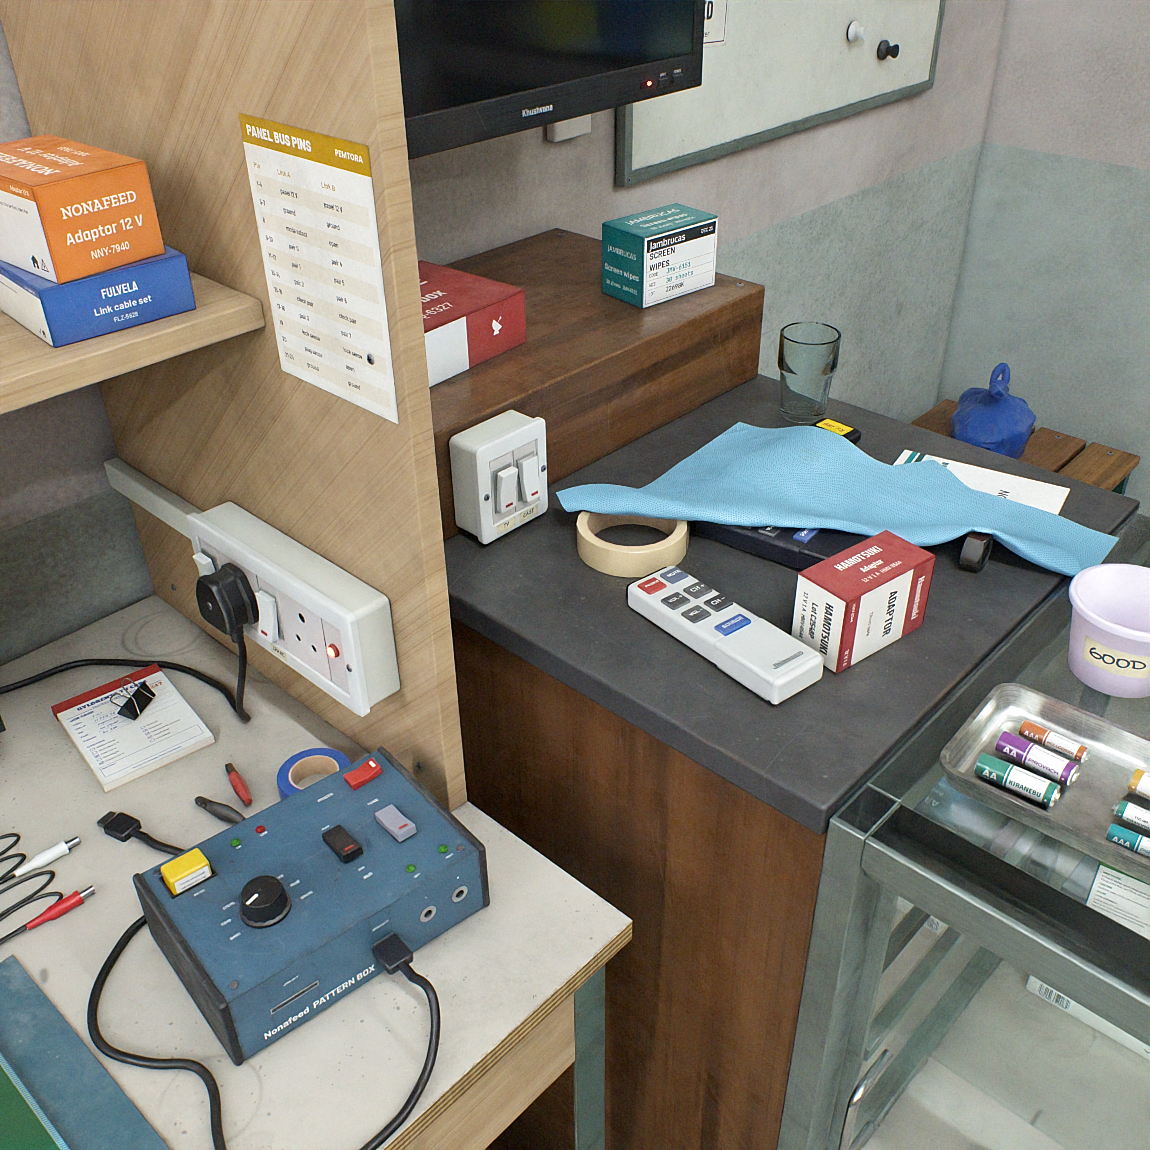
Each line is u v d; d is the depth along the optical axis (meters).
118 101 0.747
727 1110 0.937
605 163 1.348
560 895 0.786
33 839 0.835
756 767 0.718
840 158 1.722
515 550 0.931
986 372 2.233
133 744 0.907
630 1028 0.994
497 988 0.725
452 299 0.989
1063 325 2.089
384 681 0.802
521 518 0.944
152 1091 0.669
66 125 0.812
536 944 0.753
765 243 1.660
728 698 0.774
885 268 1.960
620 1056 1.030
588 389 1.006
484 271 1.197
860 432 1.066
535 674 0.861
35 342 0.673
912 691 0.778
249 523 0.855
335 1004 0.717
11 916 0.777
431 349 0.942
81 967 0.742
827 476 1.009
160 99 0.710
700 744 0.744
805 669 0.763
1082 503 0.983
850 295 1.905
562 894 0.787
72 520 1.016
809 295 1.807
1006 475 1.019
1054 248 2.042
